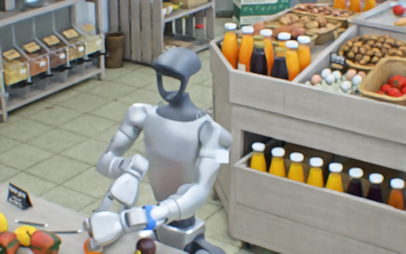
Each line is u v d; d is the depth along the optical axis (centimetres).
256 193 353.7
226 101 368.8
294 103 337.2
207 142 220.6
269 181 347.3
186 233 239.4
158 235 245.7
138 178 223.1
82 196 424.7
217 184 406.7
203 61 641.4
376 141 321.9
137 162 223.5
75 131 507.6
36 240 223.5
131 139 239.0
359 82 338.9
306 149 373.1
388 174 347.6
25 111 540.4
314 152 369.9
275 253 371.5
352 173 331.2
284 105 340.4
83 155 473.6
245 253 371.7
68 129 510.7
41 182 440.0
